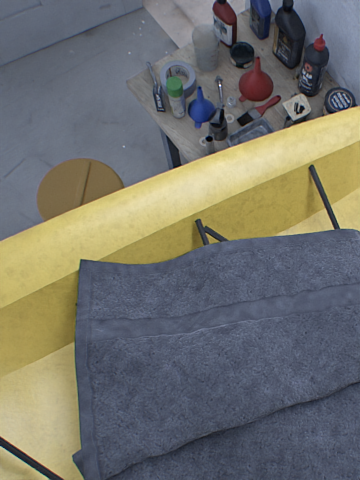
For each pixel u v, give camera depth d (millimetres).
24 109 2479
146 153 2493
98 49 2601
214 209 462
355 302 432
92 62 2580
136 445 388
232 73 1664
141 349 413
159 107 1579
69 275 433
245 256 442
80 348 405
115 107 2534
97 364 406
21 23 2371
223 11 1557
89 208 443
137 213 436
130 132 2510
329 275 437
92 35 2617
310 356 430
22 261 420
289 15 1521
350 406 435
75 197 1987
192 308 437
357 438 425
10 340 437
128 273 449
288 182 480
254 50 1694
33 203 2372
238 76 1664
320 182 472
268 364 413
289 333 430
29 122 2466
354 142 476
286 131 475
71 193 1989
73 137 2472
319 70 1544
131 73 2589
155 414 404
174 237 462
